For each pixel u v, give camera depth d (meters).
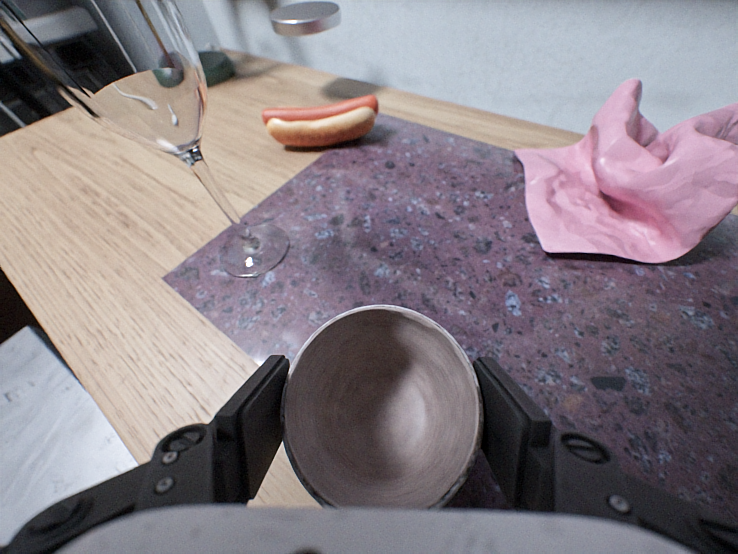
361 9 0.352
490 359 0.102
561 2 0.249
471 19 0.295
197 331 0.187
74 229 0.255
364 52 0.390
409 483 0.099
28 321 1.083
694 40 0.222
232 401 0.076
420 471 0.107
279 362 0.103
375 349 0.144
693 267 0.187
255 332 0.181
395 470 0.122
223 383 0.167
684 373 0.151
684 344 0.159
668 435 0.136
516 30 0.280
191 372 0.172
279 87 0.400
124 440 0.153
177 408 0.160
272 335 0.179
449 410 0.114
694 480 0.126
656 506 0.054
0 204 0.284
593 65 0.265
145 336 0.188
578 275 0.190
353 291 0.194
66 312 0.203
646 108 0.265
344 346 0.127
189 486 0.053
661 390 0.147
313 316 0.185
